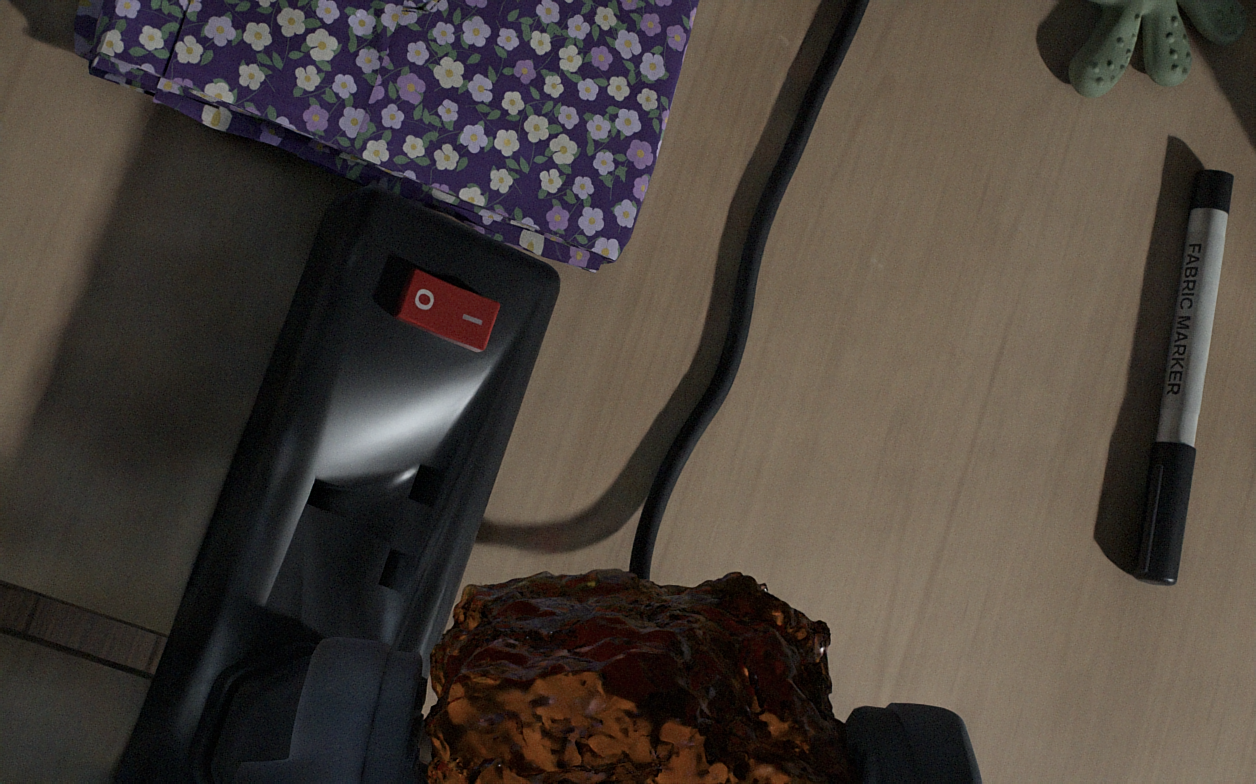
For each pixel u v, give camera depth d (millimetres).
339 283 441
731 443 525
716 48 527
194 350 456
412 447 447
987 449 567
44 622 1153
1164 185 603
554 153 484
